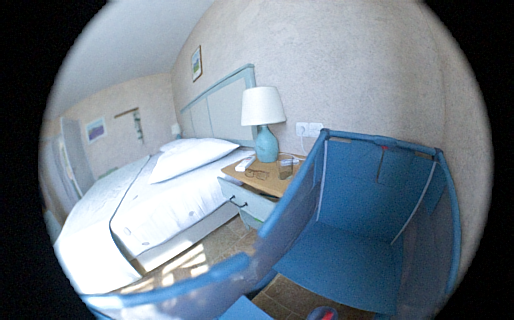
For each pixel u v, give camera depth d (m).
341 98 0.501
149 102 1.973
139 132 1.904
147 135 2.148
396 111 0.338
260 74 0.735
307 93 0.606
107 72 0.600
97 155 1.136
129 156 1.861
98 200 0.416
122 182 0.714
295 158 0.684
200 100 1.293
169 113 2.456
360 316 0.201
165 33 0.776
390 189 0.430
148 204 0.440
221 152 0.802
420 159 0.283
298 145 0.783
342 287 0.285
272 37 0.544
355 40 0.302
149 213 0.433
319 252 0.513
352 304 0.193
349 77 0.426
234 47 0.749
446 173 0.133
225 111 1.027
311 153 0.478
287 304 0.404
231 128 1.060
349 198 0.614
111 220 0.280
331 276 0.354
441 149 0.192
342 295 0.247
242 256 0.275
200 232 0.689
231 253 0.761
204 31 0.858
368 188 0.519
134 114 1.744
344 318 0.233
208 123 1.323
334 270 0.384
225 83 0.901
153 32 0.613
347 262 0.417
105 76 0.631
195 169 0.779
